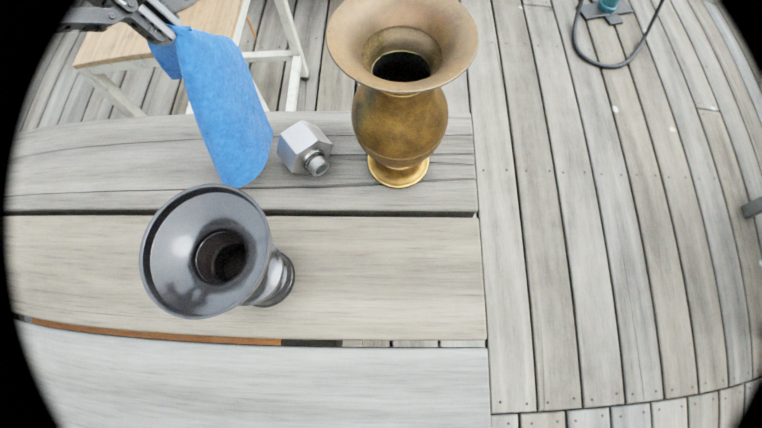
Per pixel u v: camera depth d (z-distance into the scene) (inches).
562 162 47.50
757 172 48.02
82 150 18.16
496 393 38.37
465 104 50.10
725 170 47.87
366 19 10.92
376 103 12.10
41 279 15.79
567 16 56.46
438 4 10.78
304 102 49.83
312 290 15.98
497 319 40.90
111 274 16.00
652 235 44.39
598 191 46.23
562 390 38.46
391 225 17.00
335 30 10.23
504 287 42.07
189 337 31.60
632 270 42.88
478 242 16.80
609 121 49.79
